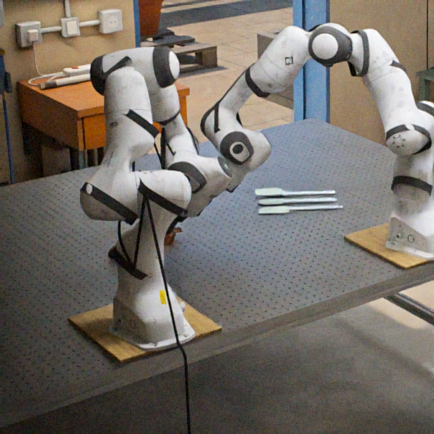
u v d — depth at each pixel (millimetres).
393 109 3250
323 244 3444
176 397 4099
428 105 3315
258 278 3229
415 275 3287
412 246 3363
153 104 3057
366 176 3973
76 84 4607
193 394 4117
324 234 3513
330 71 5647
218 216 3643
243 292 3149
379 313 4693
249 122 6989
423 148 3330
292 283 3200
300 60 3299
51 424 3938
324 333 4537
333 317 4661
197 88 7655
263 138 3423
